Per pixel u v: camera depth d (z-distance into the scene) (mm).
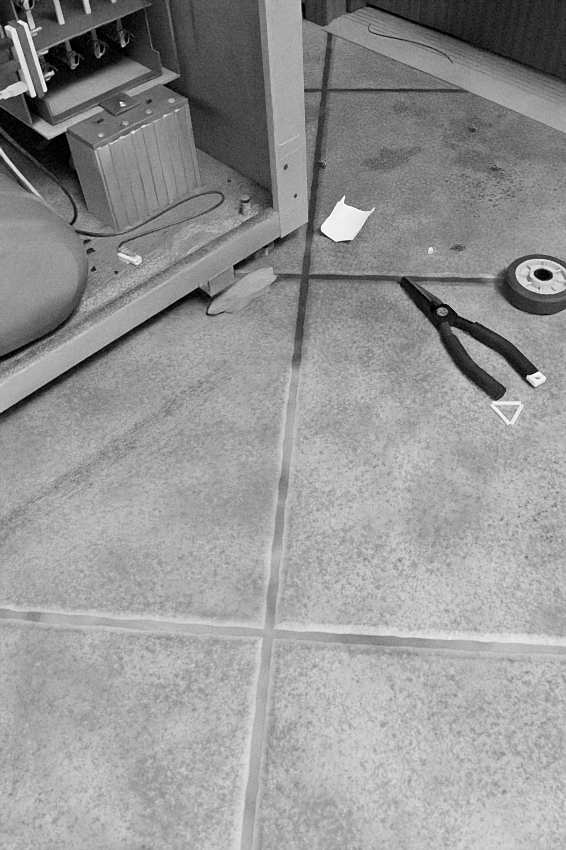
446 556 522
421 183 793
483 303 675
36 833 425
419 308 675
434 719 454
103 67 719
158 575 525
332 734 452
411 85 923
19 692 478
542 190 775
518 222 744
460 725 451
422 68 944
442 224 748
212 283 645
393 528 538
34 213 552
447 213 759
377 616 498
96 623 505
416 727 452
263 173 725
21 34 571
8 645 498
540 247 719
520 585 505
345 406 610
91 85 697
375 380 625
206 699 470
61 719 466
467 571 514
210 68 686
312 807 427
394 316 671
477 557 520
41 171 773
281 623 498
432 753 442
